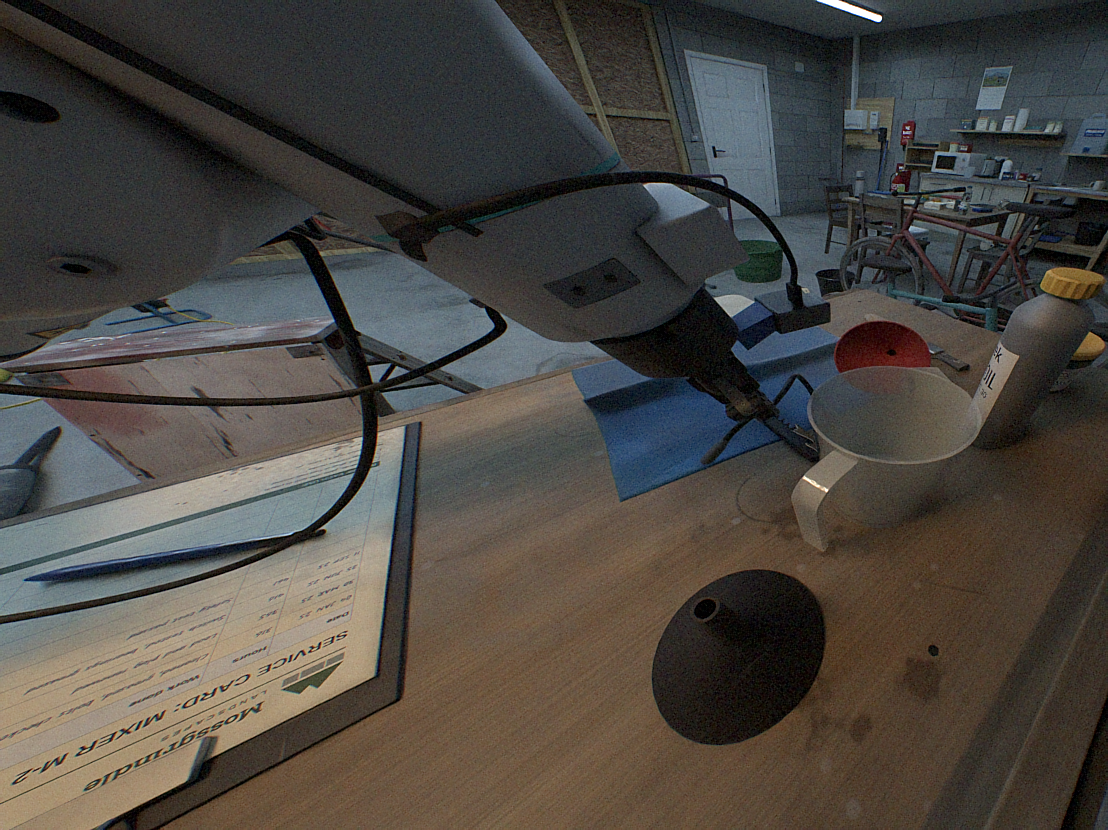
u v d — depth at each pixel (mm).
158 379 880
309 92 89
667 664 211
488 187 117
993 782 144
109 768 174
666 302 177
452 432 378
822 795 181
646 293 168
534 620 238
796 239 4359
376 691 203
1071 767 141
